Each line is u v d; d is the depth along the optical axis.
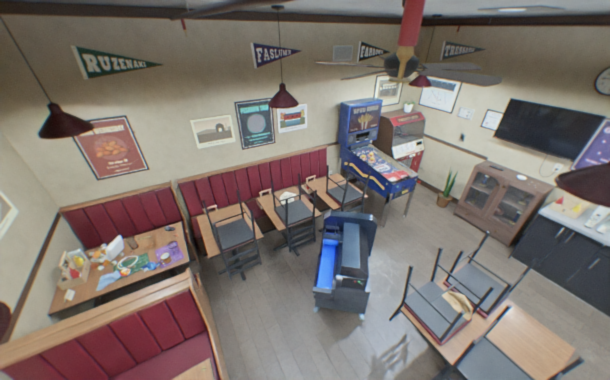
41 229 2.260
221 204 3.573
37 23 1.973
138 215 3.042
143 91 2.545
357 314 2.769
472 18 3.460
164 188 3.079
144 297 1.779
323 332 2.601
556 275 3.033
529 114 3.141
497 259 3.457
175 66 2.581
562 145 2.955
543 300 2.938
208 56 2.690
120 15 2.170
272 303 2.869
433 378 2.231
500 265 3.370
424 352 2.450
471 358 1.691
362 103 3.784
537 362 1.735
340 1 1.618
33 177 2.394
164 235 2.751
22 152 2.299
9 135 2.201
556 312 2.814
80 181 2.647
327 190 3.427
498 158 3.711
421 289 2.137
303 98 3.550
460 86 3.866
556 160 3.139
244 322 2.681
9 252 1.823
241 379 2.246
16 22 1.917
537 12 2.342
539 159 3.287
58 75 2.175
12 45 1.962
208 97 2.893
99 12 2.097
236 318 2.717
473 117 3.850
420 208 4.426
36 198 2.335
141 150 2.786
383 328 2.643
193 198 3.326
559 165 3.124
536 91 3.115
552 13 2.446
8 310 0.643
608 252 2.574
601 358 2.422
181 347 2.038
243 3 0.701
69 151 2.474
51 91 2.201
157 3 1.922
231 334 2.574
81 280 2.206
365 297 2.484
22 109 2.163
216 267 3.291
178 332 2.000
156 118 2.724
